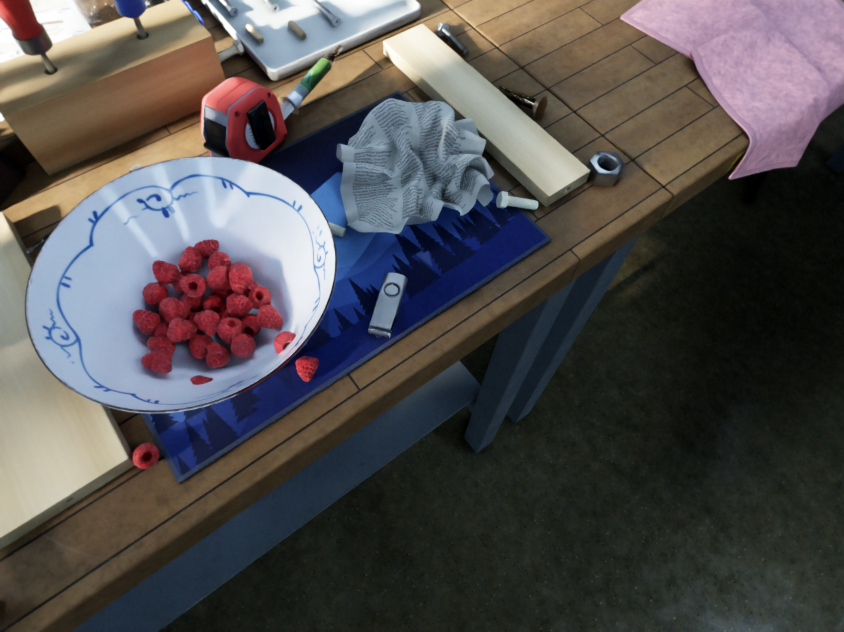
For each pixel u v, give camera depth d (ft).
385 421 3.732
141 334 1.381
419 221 1.651
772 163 2.121
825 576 4.022
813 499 4.277
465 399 3.825
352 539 4.026
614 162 1.797
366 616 3.800
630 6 2.262
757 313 5.041
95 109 1.683
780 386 4.711
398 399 1.555
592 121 1.944
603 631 3.808
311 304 1.296
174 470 1.326
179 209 1.429
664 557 4.044
